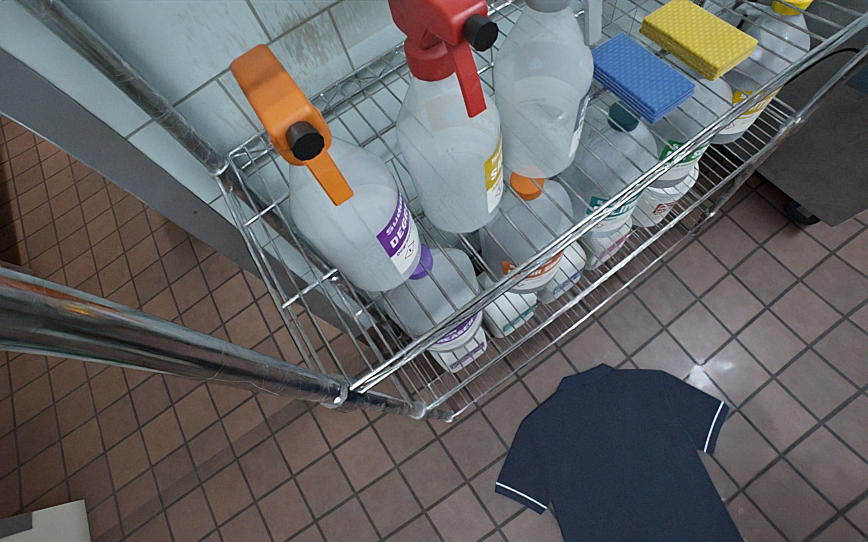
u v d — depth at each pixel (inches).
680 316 50.82
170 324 6.99
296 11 17.29
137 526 51.44
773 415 44.83
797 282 49.82
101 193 76.30
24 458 57.74
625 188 15.95
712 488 42.98
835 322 47.39
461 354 40.50
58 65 13.85
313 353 16.72
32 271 71.19
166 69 15.94
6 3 12.27
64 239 73.35
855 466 42.02
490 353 53.14
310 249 29.37
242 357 8.87
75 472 55.64
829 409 44.18
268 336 58.87
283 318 16.18
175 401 57.34
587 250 44.39
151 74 15.74
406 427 51.28
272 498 50.28
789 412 44.67
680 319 50.68
